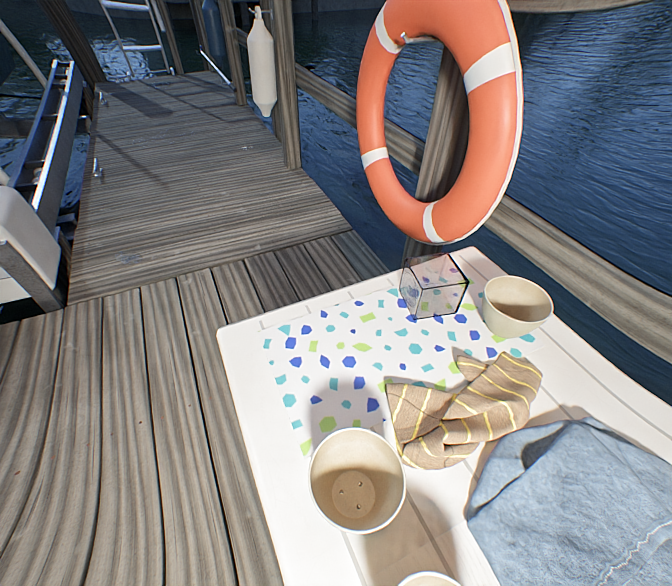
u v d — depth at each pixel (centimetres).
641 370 179.2
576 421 44.3
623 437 44.7
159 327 128.9
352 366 52.0
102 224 176.7
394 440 44.5
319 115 446.3
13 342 124.7
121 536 83.4
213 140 251.4
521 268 235.7
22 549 84.2
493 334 56.3
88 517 86.3
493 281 55.8
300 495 40.1
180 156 232.6
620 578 33.1
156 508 87.1
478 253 71.2
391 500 36.3
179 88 347.2
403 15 70.8
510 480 39.5
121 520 85.5
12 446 99.1
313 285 144.5
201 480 91.9
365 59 87.9
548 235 76.3
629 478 38.4
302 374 51.1
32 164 187.4
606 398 48.4
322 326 57.5
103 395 109.3
